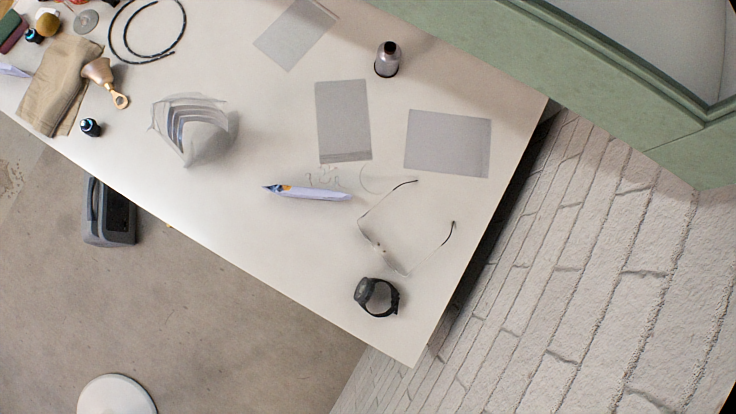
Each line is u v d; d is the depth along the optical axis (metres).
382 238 0.675
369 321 0.653
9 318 1.527
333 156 0.698
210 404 1.478
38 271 1.561
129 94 0.720
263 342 1.517
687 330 0.244
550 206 0.603
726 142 0.176
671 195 0.336
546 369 0.390
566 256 0.477
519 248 0.635
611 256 0.385
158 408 1.474
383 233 0.676
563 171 0.622
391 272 0.666
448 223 0.678
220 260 1.568
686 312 0.254
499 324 0.556
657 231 0.333
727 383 0.182
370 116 0.710
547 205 0.616
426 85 0.719
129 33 0.741
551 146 0.737
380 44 0.669
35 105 0.716
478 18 0.209
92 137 0.707
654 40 0.229
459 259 0.668
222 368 1.501
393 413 0.777
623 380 0.281
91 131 0.682
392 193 0.687
